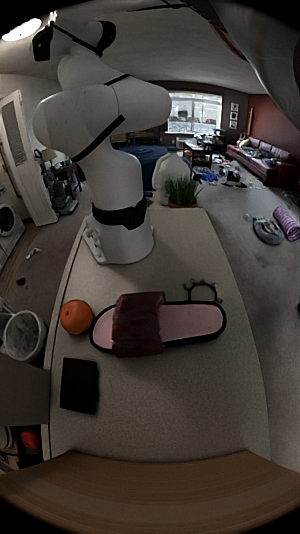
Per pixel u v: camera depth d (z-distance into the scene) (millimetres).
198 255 430
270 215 2201
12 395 136
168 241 464
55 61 732
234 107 3448
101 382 248
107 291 369
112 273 400
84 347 289
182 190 618
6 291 1438
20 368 175
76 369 248
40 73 888
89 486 64
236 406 210
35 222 2088
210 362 269
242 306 335
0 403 107
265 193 2709
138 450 168
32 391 182
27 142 1211
